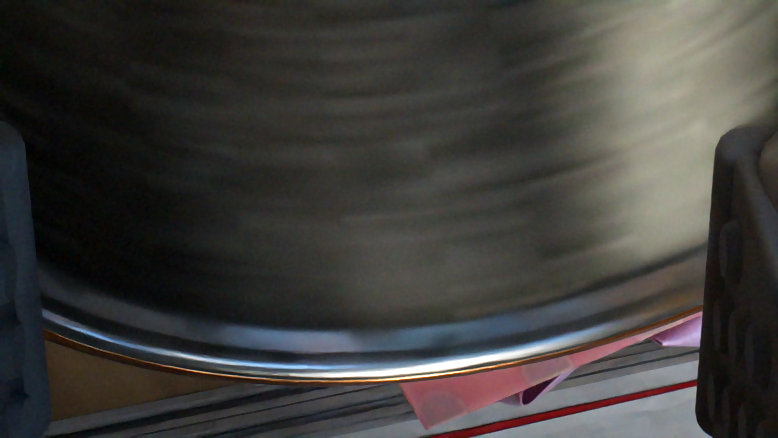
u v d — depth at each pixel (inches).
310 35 8.35
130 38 7.84
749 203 3.57
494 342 7.46
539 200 7.88
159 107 7.71
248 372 7.11
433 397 11.48
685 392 14.75
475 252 7.72
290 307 7.31
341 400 14.29
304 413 14.30
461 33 8.48
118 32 7.81
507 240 7.75
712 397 3.81
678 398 14.80
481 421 14.48
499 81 8.31
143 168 7.42
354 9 8.50
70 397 14.00
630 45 8.24
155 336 6.90
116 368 13.81
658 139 7.89
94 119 7.40
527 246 7.72
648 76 8.10
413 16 8.52
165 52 7.92
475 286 7.59
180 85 7.86
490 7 8.54
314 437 14.18
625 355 14.48
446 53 8.41
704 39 8.05
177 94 7.81
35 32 7.41
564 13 8.45
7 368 3.58
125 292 6.86
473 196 7.92
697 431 15.35
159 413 14.32
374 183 7.92
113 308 6.79
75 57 7.53
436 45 8.44
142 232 7.17
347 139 8.05
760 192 3.60
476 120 8.19
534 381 11.37
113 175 7.27
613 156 7.93
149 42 7.90
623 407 14.73
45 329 6.56
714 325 3.78
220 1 8.26
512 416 14.52
